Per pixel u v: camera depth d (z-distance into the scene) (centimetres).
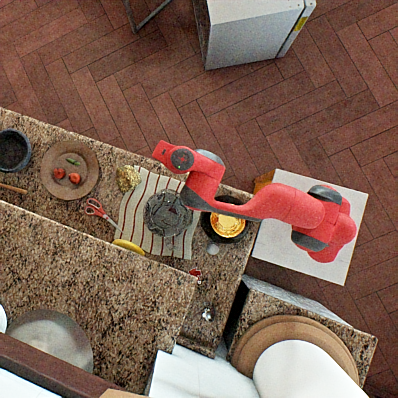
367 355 212.0
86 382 138.0
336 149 309.5
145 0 344.1
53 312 181.2
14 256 219.8
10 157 249.5
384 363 290.9
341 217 175.9
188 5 337.9
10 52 358.8
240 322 223.2
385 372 290.2
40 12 358.0
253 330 218.1
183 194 169.3
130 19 316.0
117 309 208.7
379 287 296.0
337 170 307.9
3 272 219.9
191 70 332.4
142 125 334.3
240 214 167.2
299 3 240.8
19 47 357.9
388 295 294.6
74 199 243.7
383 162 303.5
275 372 183.3
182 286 204.8
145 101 335.9
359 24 315.5
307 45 320.1
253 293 223.5
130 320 207.2
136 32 342.0
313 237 170.8
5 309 217.8
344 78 313.4
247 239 228.5
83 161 246.7
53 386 132.6
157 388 162.1
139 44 341.3
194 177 168.7
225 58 308.0
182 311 203.7
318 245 171.0
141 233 237.9
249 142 319.9
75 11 353.0
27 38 357.5
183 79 332.7
